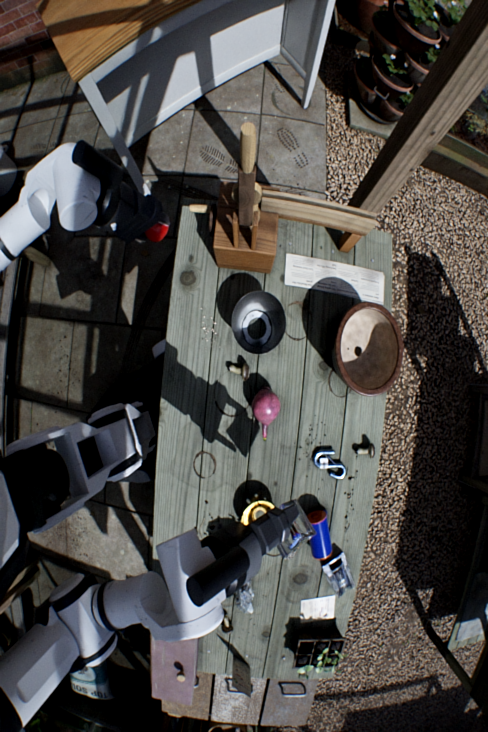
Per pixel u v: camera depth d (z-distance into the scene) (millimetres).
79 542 1499
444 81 329
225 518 726
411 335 1469
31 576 1412
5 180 1455
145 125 1280
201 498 728
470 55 258
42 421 1514
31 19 1070
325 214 575
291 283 726
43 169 359
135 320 1503
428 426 1460
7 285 1284
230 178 1505
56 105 1542
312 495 721
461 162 1296
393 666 1442
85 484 600
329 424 722
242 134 301
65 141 1533
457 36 268
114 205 441
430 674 1436
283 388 726
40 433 534
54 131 1538
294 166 1494
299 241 729
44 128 1541
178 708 777
